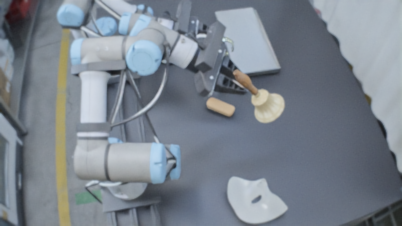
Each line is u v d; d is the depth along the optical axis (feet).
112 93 3.840
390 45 3.128
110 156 1.874
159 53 1.923
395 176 3.294
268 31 4.362
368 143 3.512
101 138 1.929
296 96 3.827
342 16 4.023
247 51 4.165
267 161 3.414
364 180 3.286
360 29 3.621
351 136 3.559
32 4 8.246
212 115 3.691
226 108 3.605
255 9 4.589
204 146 3.500
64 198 6.064
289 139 3.543
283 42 4.262
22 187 6.125
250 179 3.315
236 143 3.519
